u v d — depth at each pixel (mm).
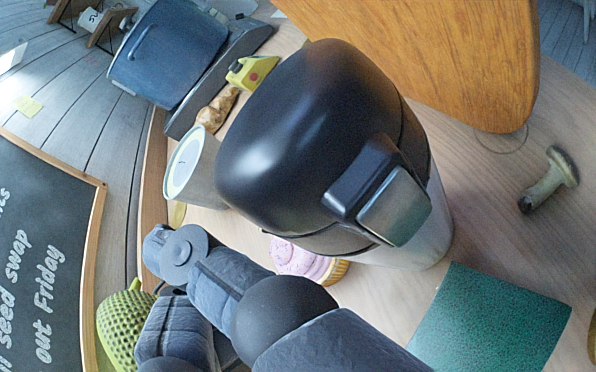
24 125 288
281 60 442
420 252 115
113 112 616
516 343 82
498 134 164
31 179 257
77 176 362
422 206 62
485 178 163
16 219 196
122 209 434
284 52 450
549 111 131
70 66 544
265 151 52
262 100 64
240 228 328
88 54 676
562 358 62
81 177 370
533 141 139
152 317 52
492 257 139
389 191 54
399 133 62
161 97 541
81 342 183
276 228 69
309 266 186
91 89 581
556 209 112
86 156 427
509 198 144
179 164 346
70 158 380
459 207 171
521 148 146
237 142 63
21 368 76
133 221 439
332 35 222
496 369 83
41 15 473
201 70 522
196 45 489
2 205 177
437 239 120
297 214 61
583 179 98
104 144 504
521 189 139
